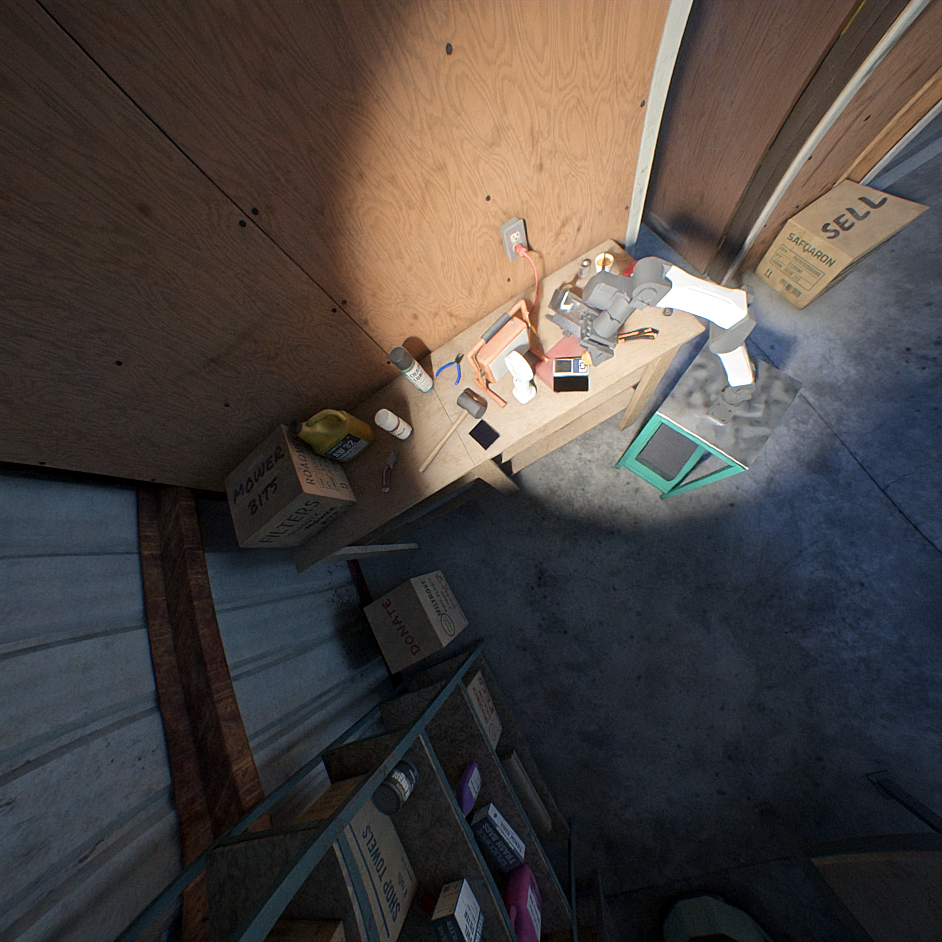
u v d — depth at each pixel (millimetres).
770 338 1548
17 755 601
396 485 1084
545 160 685
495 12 426
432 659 1843
